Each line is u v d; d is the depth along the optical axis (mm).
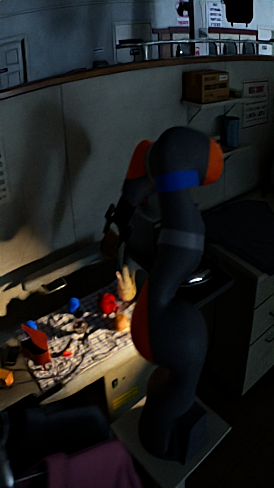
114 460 599
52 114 1663
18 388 1352
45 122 1655
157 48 7588
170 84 2013
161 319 991
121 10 6792
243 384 2221
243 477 1901
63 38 6307
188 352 974
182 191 984
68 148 1770
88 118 1783
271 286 2037
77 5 6233
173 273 999
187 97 2056
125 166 2006
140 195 1412
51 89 1619
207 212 2505
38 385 1365
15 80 6116
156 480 1068
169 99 2041
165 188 990
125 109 1893
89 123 1795
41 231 1818
